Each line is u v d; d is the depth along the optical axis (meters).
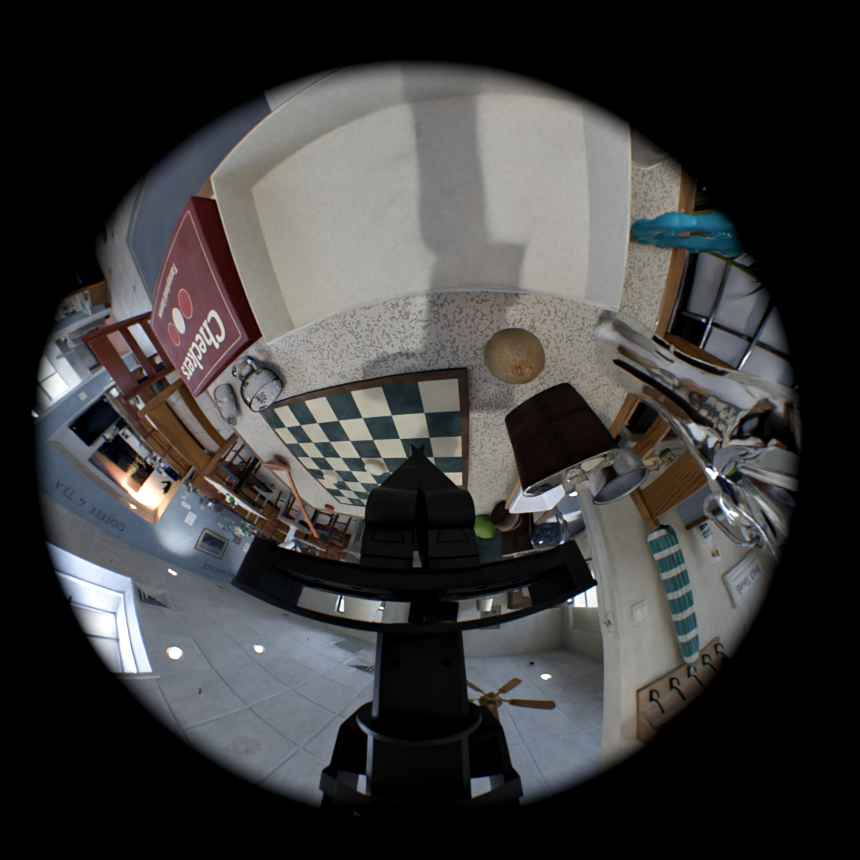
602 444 0.095
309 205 0.057
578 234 0.051
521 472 0.146
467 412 0.201
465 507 0.068
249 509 1.503
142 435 1.058
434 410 0.206
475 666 1.704
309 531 2.283
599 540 0.581
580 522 2.312
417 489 0.085
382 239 0.088
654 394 0.064
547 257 0.076
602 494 0.155
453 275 0.106
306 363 0.184
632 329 0.066
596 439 0.100
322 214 0.066
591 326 0.105
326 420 0.242
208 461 0.473
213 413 1.518
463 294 0.119
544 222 0.055
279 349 0.170
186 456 0.373
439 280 0.111
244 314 0.110
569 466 0.108
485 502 0.362
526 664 1.443
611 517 0.613
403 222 0.076
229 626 0.976
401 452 0.268
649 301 0.058
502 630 2.435
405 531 0.066
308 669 0.993
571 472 0.104
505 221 0.064
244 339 0.123
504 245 0.079
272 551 0.051
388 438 0.250
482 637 2.419
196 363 0.142
